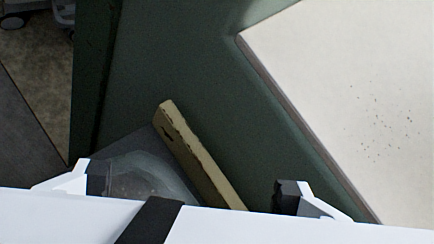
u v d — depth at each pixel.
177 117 0.486
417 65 0.410
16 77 1.358
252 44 0.371
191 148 0.477
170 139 0.504
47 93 1.365
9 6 1.304
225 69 0.409
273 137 0.399
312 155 0.370
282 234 0.161
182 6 0.416
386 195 0.351
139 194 0.450
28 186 1.253
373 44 0.406
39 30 1.434
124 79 0.620
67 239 0.144
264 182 0.448
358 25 0.410
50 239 0.143
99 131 0.849
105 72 0.643
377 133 0.371
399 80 0.398
